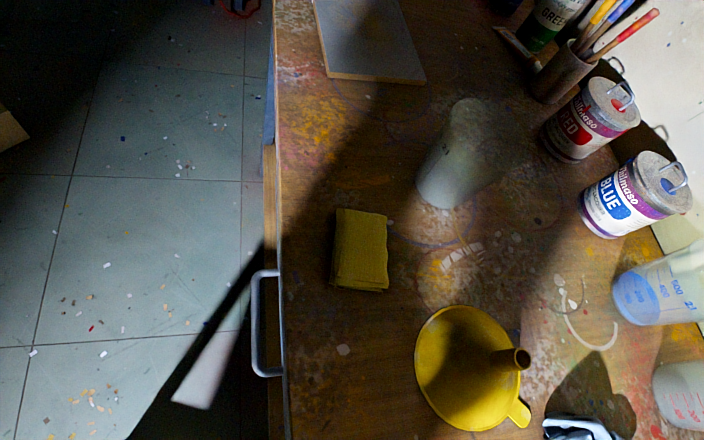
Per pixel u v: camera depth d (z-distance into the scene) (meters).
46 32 1.353
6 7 1.347
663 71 0.572
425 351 0.362
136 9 1.539
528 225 0.494
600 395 0.410
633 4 0.616
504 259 0.455
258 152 1.408
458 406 0.340
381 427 0.325
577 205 0.541
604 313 0.466
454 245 0.440
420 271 0.410
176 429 0.948
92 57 1.367
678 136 0.552
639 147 0.611
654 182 0.453
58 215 1.087
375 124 0.489
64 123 1.219
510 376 0.347
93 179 1.168
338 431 0.313
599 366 0.427
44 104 1.226
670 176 0.472
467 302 0.411
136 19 1.515
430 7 0.666
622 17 0.636
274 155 1.169
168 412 0.959
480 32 0.681
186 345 1.044
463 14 0.691
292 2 0.551
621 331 0.462
